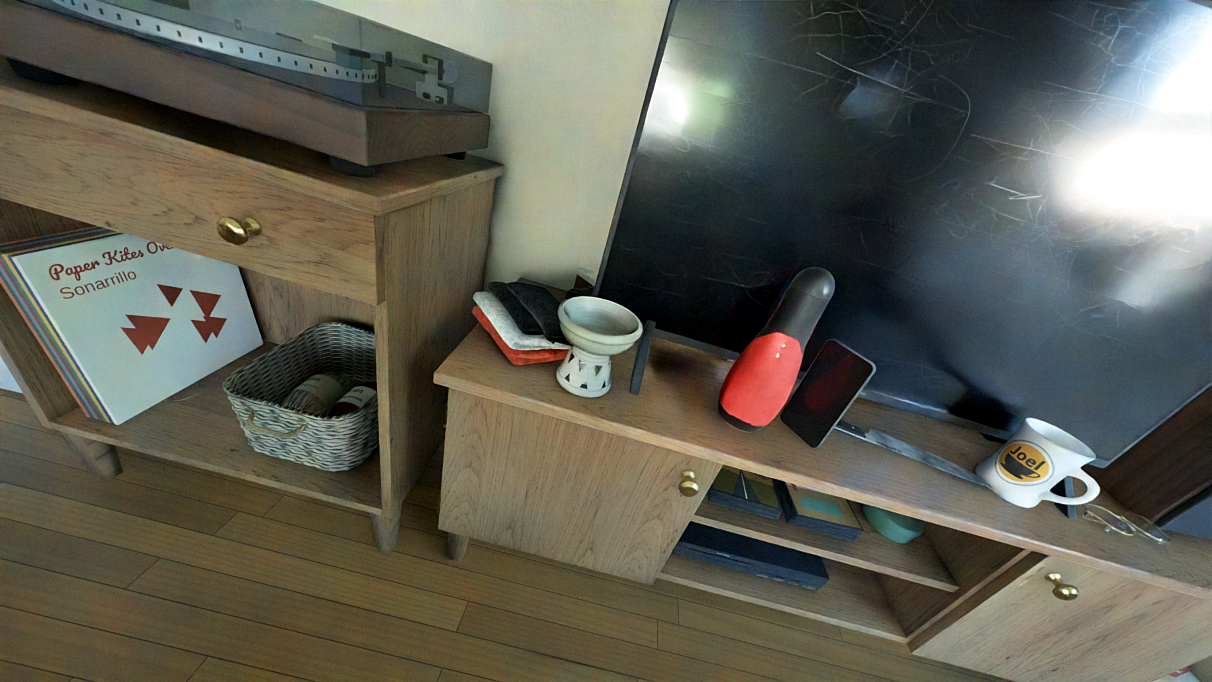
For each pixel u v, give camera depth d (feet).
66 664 1.944
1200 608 2.123
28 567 2.200
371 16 2.326
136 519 2.521
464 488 2.251
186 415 2.593
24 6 1.264
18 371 2.148
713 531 2.737
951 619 2.420
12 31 1.298
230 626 2.218
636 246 2.015
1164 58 1.476
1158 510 2.305
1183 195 1.677
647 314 2.192
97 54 1.306
